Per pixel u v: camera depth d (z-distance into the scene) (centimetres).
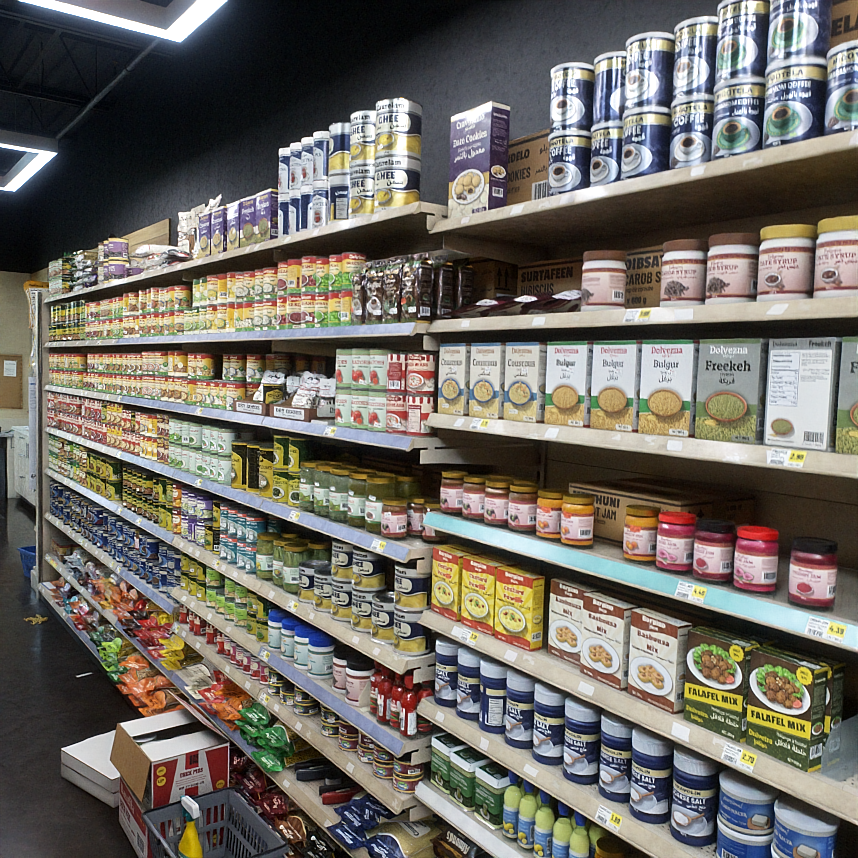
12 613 565.8
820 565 133.0
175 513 369.1
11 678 450.6
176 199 656.5
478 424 198.3
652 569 160.1
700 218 186.2
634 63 161.9
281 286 279.4
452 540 229.1
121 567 435.3
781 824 138.6
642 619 161.8
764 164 135.1
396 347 301.4
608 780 170.6
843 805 127.5
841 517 168.9
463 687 208.2
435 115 374.2
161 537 376.1
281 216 278.1
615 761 169.6
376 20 413.1
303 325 265.4
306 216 264.4
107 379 456.0
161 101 682.1
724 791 148.4
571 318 173.0
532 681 191.8
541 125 318.6
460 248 217.2
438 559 215.8
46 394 586.8
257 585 292.9
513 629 192.4
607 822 166.4
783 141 136.0
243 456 311.2
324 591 258.1
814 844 135.1
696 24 152.7
